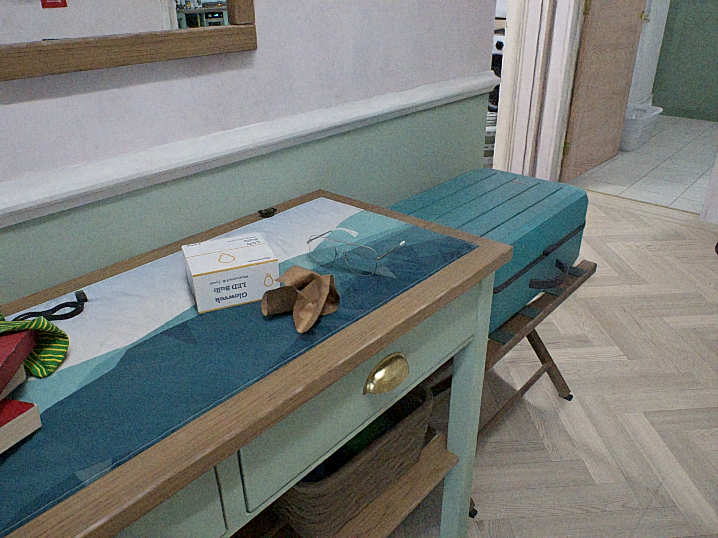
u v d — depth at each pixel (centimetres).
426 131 158.2
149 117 95.9
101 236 95.7
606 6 343.2
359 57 129.7
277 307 79.4
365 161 142.2
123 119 92.6
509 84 365.3
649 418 177.0
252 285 84.5
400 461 114.4
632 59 399.5
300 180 127.1
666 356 205.7
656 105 563.5
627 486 153.4
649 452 164.3
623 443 167.7
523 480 155.9
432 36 147.7
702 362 202.2
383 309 83.7
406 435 111.3
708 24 509.9
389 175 151.3
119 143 93.3
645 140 464.6
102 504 52.9
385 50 135.6
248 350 74.7
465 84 163.3
